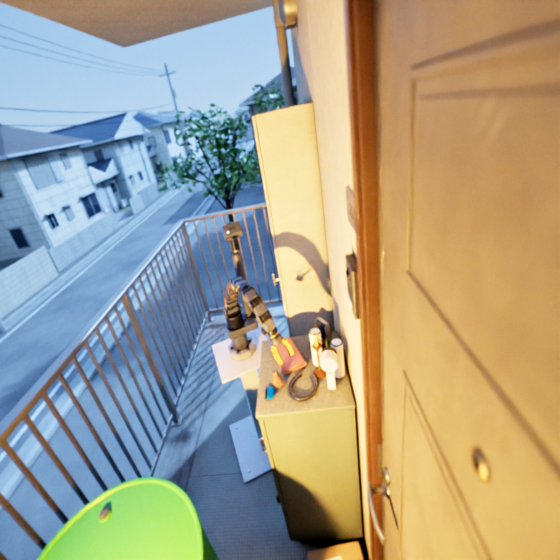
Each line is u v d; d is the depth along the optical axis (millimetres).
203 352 3157
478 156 253
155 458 2076
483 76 237
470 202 274
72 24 1879
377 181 568
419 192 382
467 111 260
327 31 746
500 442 278
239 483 1952
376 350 734
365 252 631
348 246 871
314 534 1534
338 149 818
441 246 342
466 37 251
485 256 262
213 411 2486
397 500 758
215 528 1760
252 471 1989
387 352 667
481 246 266
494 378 275
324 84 911
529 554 255
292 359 1370
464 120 266
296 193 1470
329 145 981
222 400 2566
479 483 328
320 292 1694
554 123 178
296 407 1174
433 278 374
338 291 1302
